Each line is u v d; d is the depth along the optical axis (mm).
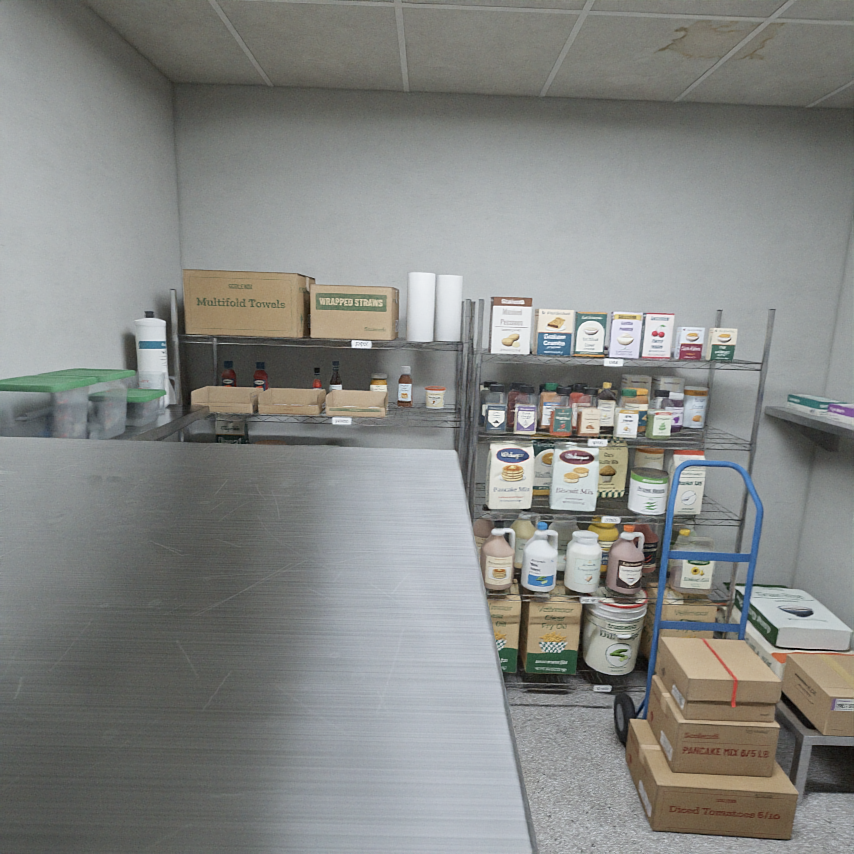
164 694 213
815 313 2746
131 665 229
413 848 155
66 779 173
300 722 201
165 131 2481
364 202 2634
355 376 2788
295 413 2360
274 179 2612
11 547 335
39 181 1695
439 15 1888
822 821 2102
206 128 2569
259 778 176
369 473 513
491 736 197
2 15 1531
